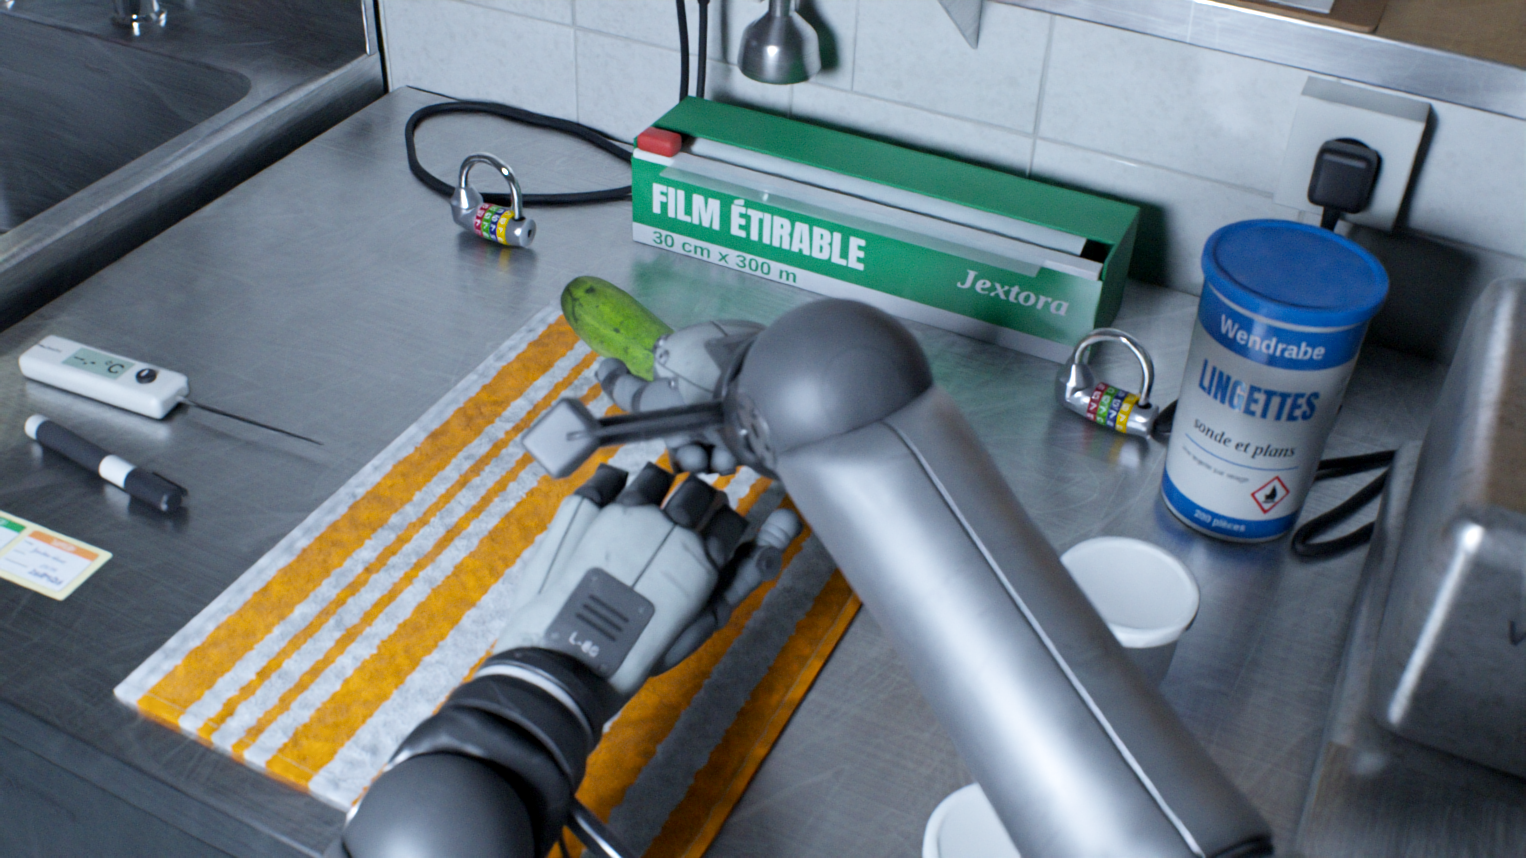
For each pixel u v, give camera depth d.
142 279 1.097
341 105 1.337
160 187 1.166
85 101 1.425
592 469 0.934
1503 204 1.008
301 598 0.834
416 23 1.346
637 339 0.983
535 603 0.648
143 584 0.843
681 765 0.751
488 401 0.986
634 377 0.745
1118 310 1.104
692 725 0.772
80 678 0.785
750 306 1.096
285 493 0.911
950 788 0.751
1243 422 0.854
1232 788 0.457
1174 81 1.066
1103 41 1.074
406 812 0.550
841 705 0.792
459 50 1.341
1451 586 0.640
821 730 0.778
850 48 1.168
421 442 0.949
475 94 1.360
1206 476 0.889
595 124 1.318
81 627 0.815
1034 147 1.146
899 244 1.058
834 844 0.721
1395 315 1.085
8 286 1.057
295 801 0.728
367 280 1.106
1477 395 0.699
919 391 0.554
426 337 1.049
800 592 0.854
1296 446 0.860
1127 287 1.136
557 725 0.600
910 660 0.505
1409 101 0.994
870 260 1.076
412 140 1.272
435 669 0.796
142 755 0.746
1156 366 1.054
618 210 1.200
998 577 0.491
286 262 1.122
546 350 1.035
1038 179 1.156
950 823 0.667
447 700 0.611
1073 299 1.019
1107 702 0.463
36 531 0.873
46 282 1.088
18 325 1.044
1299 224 0.874
